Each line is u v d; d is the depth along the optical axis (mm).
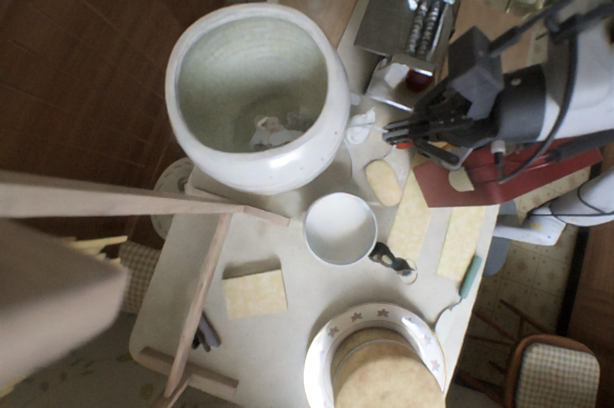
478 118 197
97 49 530
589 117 142
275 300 406
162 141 808
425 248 436
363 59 478
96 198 122
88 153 588
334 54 223
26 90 435
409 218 441
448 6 359
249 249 436
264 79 359
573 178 1213
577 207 413
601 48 112
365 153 456
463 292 410
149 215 779
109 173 662
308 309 424
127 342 637
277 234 439
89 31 502
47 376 465
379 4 374
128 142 690
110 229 721
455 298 426
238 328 420
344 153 456
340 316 402
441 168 340
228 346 416
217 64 292
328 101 206
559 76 132
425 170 386
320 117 204
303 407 405
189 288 427
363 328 412
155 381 553
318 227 408
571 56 115
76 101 524
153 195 173
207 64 278
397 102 447
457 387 997
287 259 434
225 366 412
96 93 560
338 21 472
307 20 215
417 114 245
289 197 446
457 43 149
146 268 678
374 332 387
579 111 143
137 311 692
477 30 138
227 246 436
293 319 422
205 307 424
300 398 406
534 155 140
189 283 428
